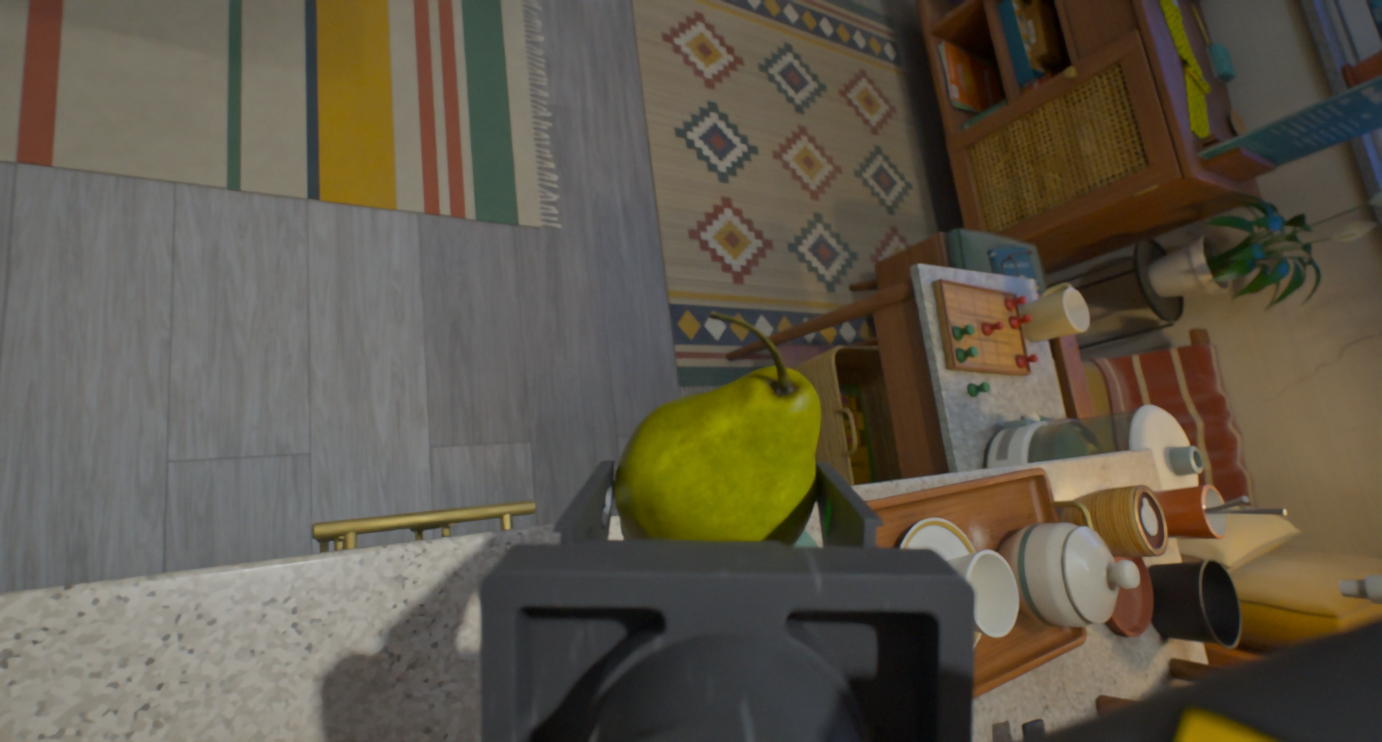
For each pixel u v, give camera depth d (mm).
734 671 124
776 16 2070
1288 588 1213
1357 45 1707
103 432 1002
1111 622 694
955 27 2149
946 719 139
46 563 937
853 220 2035
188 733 305
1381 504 1604
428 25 1438
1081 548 572
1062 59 2201
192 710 308
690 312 1626
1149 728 69
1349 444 1651
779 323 1773
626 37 1732
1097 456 774
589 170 1574
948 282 1181
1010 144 1996
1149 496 658
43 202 1029
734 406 216
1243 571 1297
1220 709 67
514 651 141
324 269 1217
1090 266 2154
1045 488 674
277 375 1139
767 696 117
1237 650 1248
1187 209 1795
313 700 332
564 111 1576
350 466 1164
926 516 590
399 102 1363
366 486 1170
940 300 1169
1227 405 1703
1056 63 2060
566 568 142
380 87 1349
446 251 1345
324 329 1194
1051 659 611
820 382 1456
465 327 1329
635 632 150
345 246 1246
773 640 139
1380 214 1589
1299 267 1592
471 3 1507
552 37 1608
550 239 1476
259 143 1206
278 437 1118
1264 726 63
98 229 1057
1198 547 1263
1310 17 1697
